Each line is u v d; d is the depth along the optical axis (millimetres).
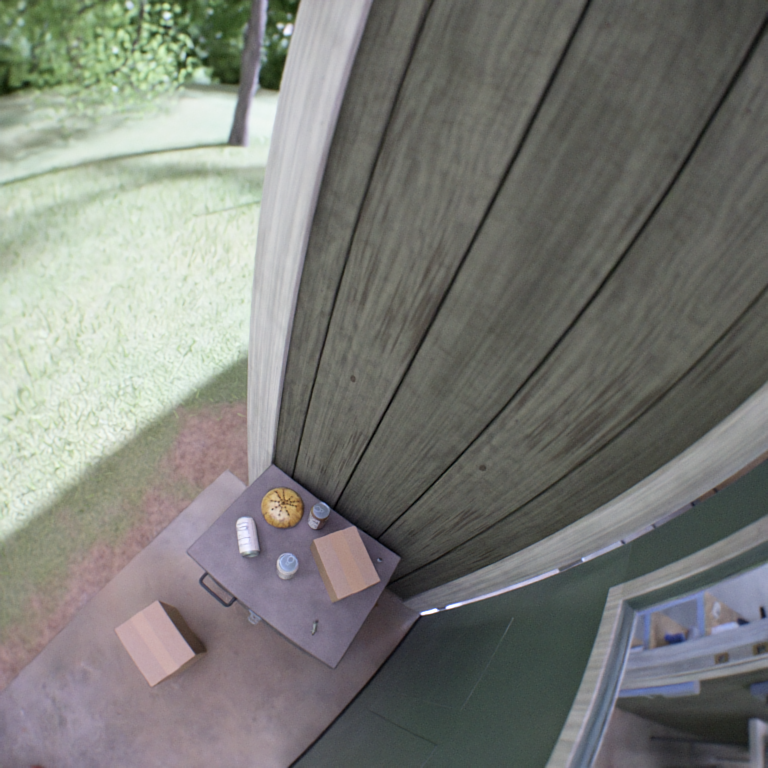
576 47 259
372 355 711
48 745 526
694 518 442
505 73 320
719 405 383
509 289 492
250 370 955
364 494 1043
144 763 648
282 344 812
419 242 525
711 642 713
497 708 491
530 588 818
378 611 1394
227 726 869
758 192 228
